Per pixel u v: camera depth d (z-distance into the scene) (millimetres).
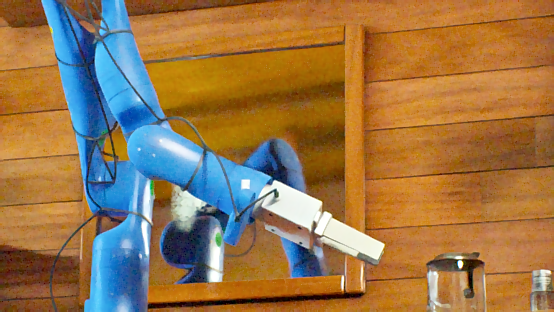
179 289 2669
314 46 2728
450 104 2639
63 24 2310
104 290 2471
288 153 2689
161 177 2202
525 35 2633
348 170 2638
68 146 2830
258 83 2741
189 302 2668
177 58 2793
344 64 2703
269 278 2638
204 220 2701
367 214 2630
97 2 2803
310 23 2755
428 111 2647
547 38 2621
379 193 2634
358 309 2590
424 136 2638
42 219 2806
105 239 2495
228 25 2801
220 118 2744
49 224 2799
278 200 2148
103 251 2491
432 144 2630
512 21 2647
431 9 2695
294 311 2622
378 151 2654
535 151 2575
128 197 2514
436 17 2689
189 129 2756
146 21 2852
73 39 2331
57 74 2876
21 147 2857
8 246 2811
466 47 2658
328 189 2650
